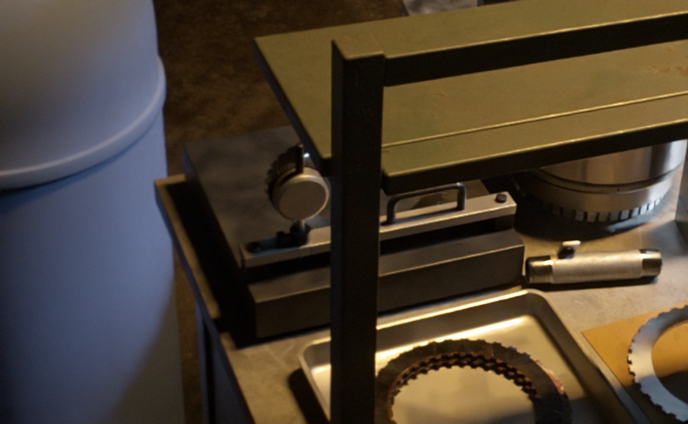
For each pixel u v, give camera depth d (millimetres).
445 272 1612
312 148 1106
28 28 1922
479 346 1564
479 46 1056
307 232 1547
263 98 3559
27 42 1924
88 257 2141
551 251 1728
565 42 1088
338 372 1184
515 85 1195
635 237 1766
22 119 1959
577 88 1201
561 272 1661
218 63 3664
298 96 1151
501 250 1631
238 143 1742
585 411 1520
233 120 3473
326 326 1586
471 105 1165
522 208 1790
